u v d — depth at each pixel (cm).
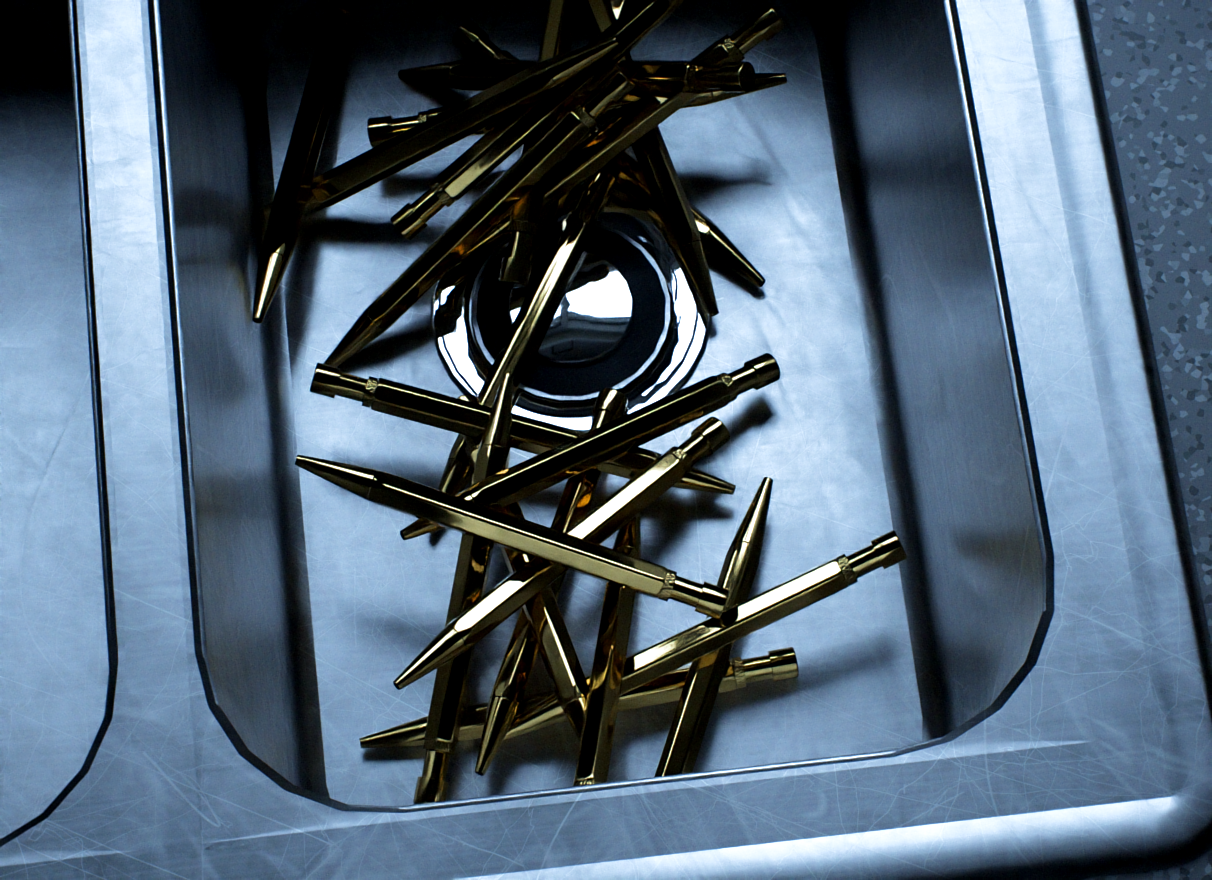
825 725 110.4
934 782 91.6
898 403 113.6
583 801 91.6
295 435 114.6
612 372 115.2
